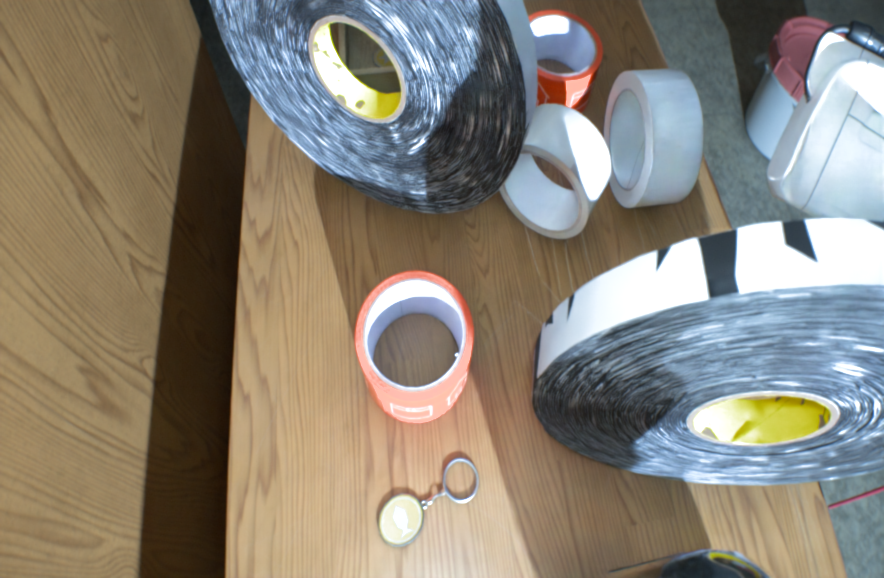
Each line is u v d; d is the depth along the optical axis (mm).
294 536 385
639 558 386
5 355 360
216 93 913
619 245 499
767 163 1546
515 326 461
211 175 862
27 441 375
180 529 629
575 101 541
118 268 543
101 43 528
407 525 390
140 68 621
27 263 394
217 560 734
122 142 568
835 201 258
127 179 576
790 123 280
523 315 466
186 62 777
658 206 519
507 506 399
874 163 250
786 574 381
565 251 494
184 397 685
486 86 352
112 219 537
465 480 406
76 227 469
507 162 397
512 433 422
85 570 427
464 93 364
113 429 504
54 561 387
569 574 380
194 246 766
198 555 672
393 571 378
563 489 406
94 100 512
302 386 433
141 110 620
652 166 438
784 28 1421
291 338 450
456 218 506
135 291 577
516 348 453
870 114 248
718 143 1570
